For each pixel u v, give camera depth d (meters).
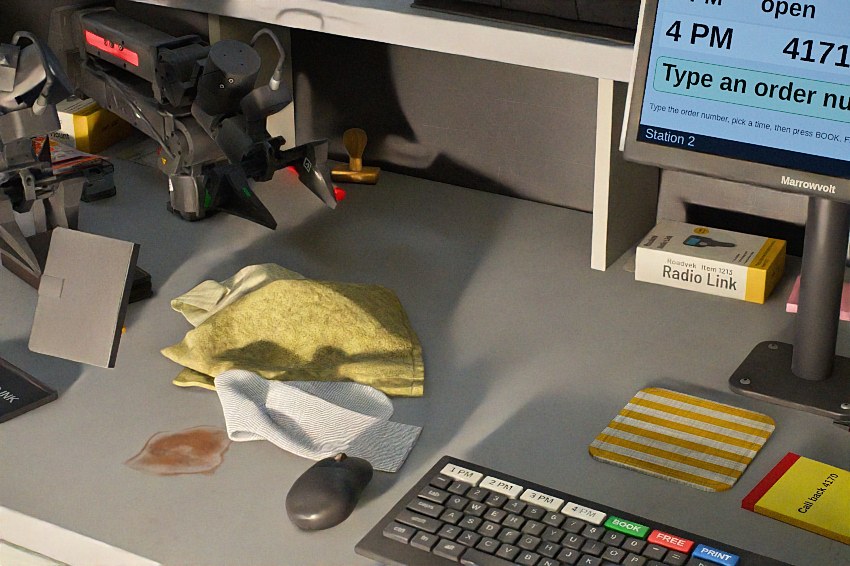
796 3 1.474
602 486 1.483
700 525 1.425
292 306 1.708
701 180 1.974
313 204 2.087
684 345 1.730
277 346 1.693
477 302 1.827
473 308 1.813
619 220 1.905
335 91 2.204
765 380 1.643
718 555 1.338
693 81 1.531
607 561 1.345
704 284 1.840
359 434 1.560
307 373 1.638
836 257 1.583
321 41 2.192
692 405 1.608
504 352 1.719
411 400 1.628
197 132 1.978
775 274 1.847
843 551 1.388
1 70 1.549
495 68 2.071
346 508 1.412
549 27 1.808
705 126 1.532
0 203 1.516
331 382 1.633
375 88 2.170
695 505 1.454
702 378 1.664
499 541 1.371
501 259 1.930
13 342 1.748
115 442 1.560
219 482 1.494
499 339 1.746
